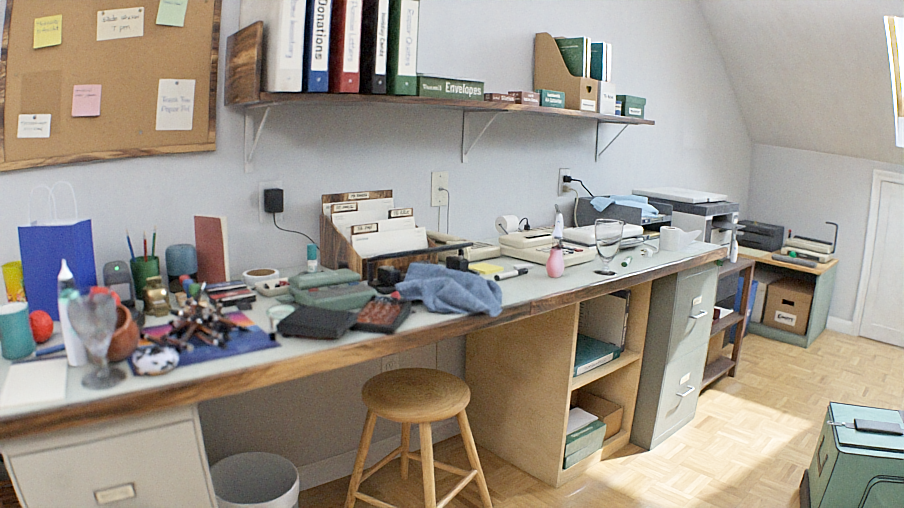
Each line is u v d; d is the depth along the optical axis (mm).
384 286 1377
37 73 975
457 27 1811
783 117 3278
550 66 2005
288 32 1145
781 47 2791
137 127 1194
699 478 1830
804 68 2808
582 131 2347
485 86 1945
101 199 1176
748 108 3424
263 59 1202
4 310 809
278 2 1122
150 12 1141
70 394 711
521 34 2010
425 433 1419
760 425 2180
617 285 1578
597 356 1873
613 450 2026
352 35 1257
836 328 3349
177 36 1208
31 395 671
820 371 2705
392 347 1086
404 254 1389
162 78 1210
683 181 3036
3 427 595
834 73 2678
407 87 1390
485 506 1687
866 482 1270
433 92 1534
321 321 1036
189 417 845
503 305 1298
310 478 1738
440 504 1460
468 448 1614
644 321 1975
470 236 2034
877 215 3045
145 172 1246
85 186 1140
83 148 1106
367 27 1324
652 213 2248
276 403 1627
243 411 1553
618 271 1651
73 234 968
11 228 1014
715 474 1846
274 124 1466
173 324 1001
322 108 1554
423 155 1828
